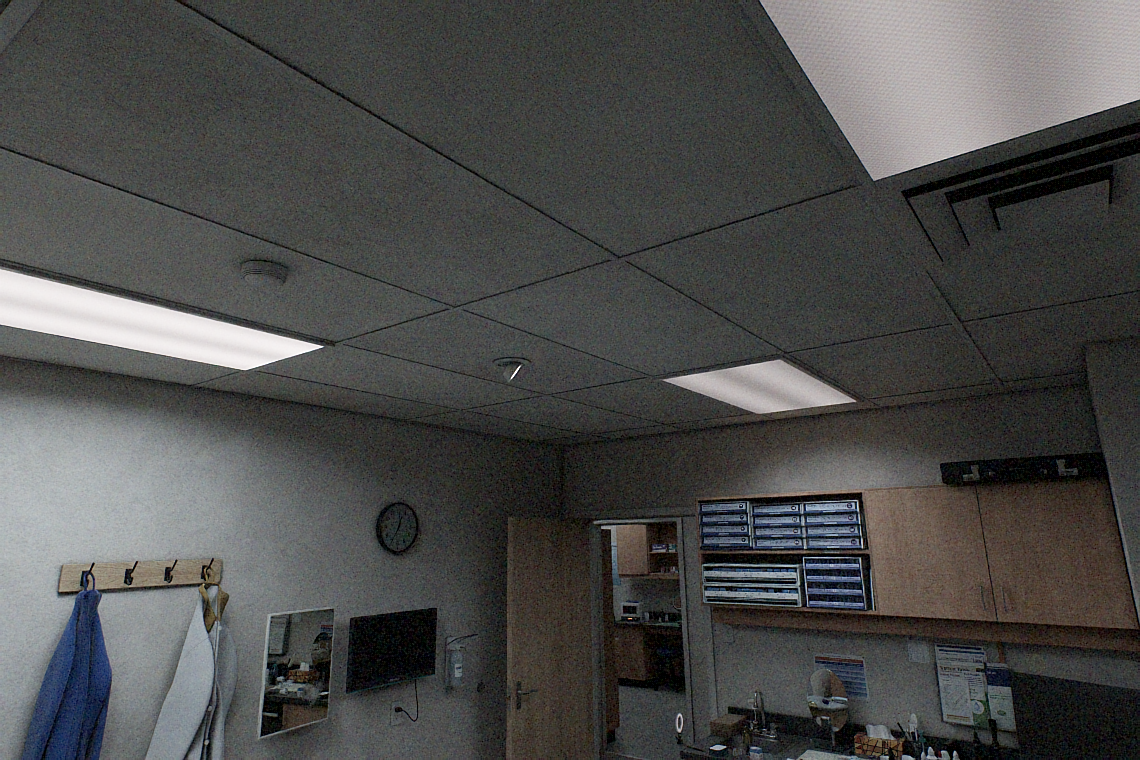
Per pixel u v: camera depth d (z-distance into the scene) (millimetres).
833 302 2164
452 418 4059
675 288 2017
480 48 1026
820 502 3775
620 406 3783
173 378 2981
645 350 2671
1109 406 2617
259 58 1036
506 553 4620
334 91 1118
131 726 2758
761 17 956
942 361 2925
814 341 2590
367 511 3786
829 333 2492
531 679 4204
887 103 1157
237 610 3149
